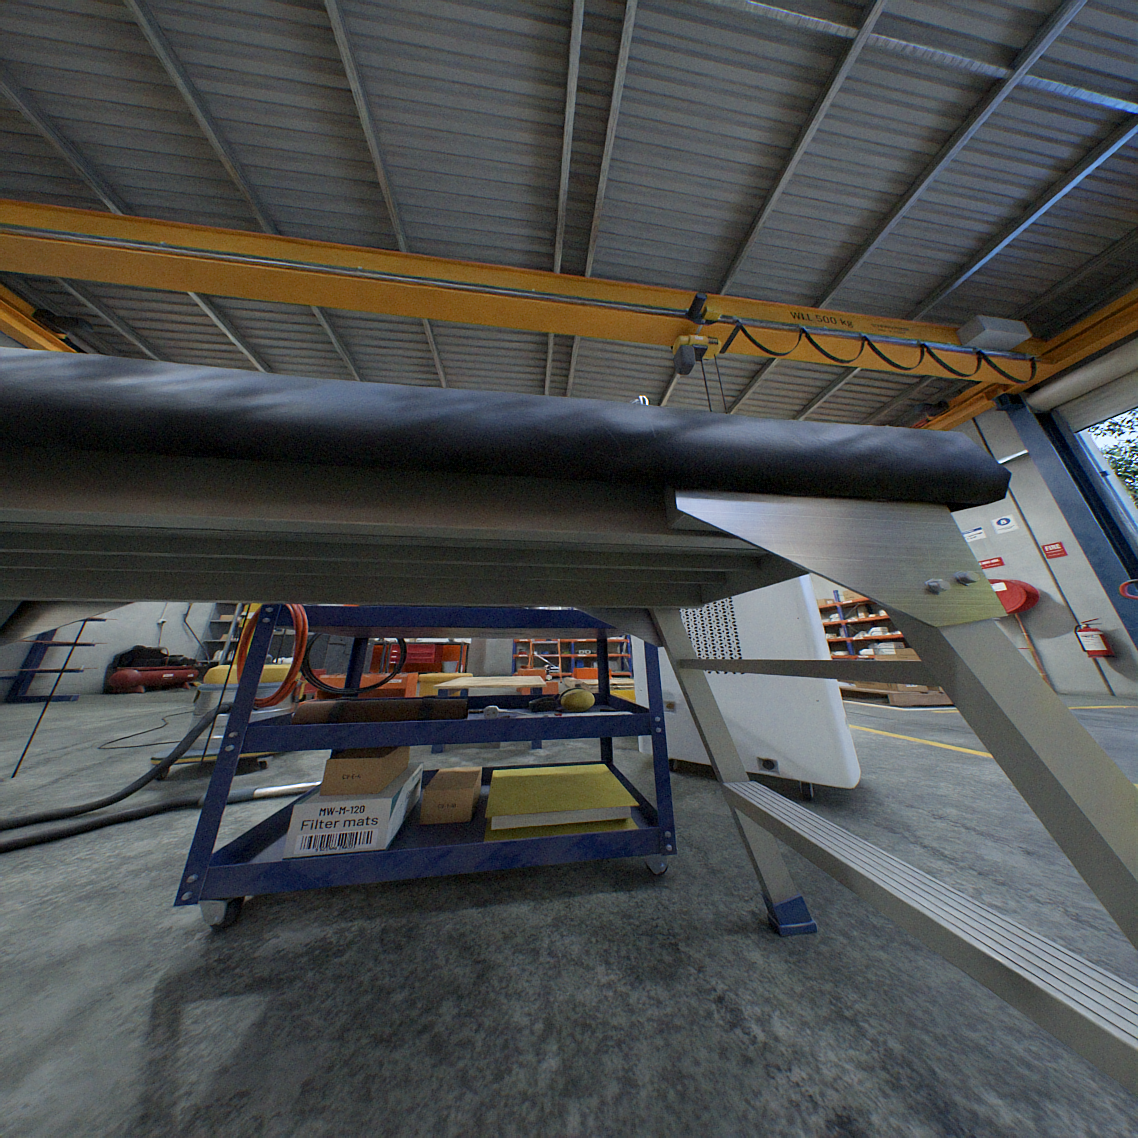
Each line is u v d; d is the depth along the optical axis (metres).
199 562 0.435
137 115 2.370
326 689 0.931
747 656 1.142
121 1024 0.388
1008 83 2.193
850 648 5.469
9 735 1.884
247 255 2.601
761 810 0.456
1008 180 2.721
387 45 2.145
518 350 4.298
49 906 0.574
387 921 0.537
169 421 0.165
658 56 2.197
